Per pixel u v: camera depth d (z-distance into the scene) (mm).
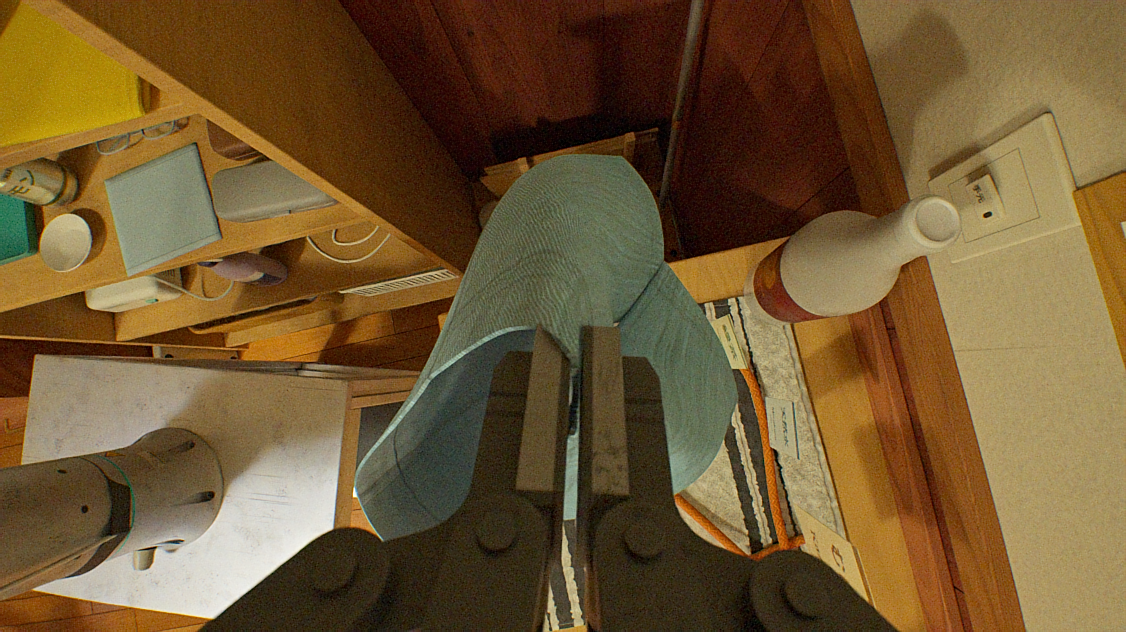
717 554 69
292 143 525
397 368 1485
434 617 58
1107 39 262
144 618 1468
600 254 167
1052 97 304
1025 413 378
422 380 192
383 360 1489
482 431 84
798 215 680
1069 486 351
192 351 1346
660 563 63
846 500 561
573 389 91
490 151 1356
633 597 60
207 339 1361
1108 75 267
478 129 1228
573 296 105
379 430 1217
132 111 397
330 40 680
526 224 163
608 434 79
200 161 744
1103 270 289
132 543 594
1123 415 300
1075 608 363
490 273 168
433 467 285
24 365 961
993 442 418
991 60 341
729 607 64
